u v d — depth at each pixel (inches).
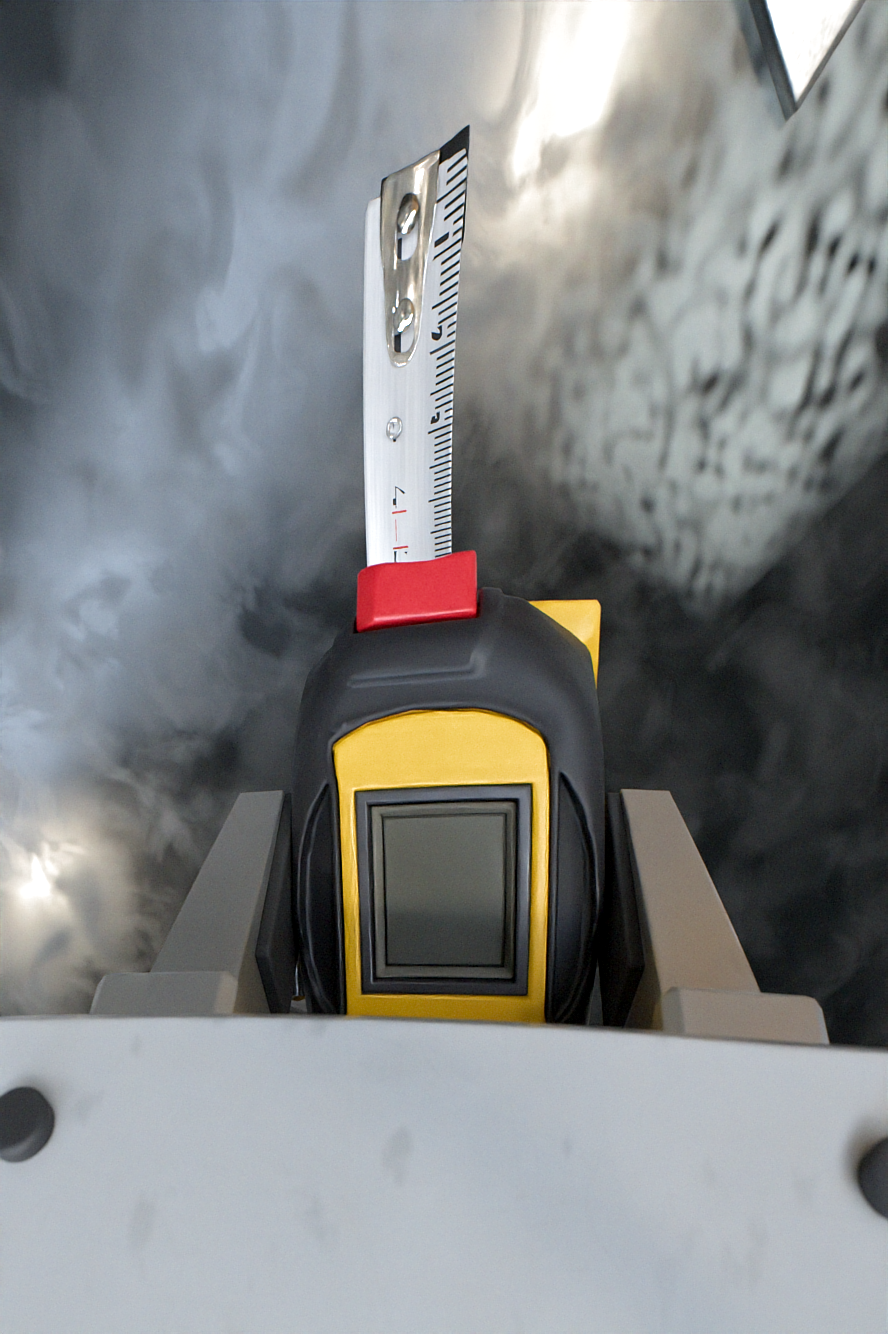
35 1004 15.65
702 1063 2.01
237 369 8.38
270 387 8.47
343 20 6.93
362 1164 2.12
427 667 3.32
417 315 4.23
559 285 7.74
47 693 11.38
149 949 14.57
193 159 7.44
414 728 3.46
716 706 10.34
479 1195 2.01
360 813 3.65
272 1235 2.10
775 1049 1.97
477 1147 2.07
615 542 9.15
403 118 7.19
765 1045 1.98
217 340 8.23
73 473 9.23
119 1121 2.36
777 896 12.21
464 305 7.88
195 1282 2.10
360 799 3.62
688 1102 1.97
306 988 4.25
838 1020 13.66
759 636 9.65
